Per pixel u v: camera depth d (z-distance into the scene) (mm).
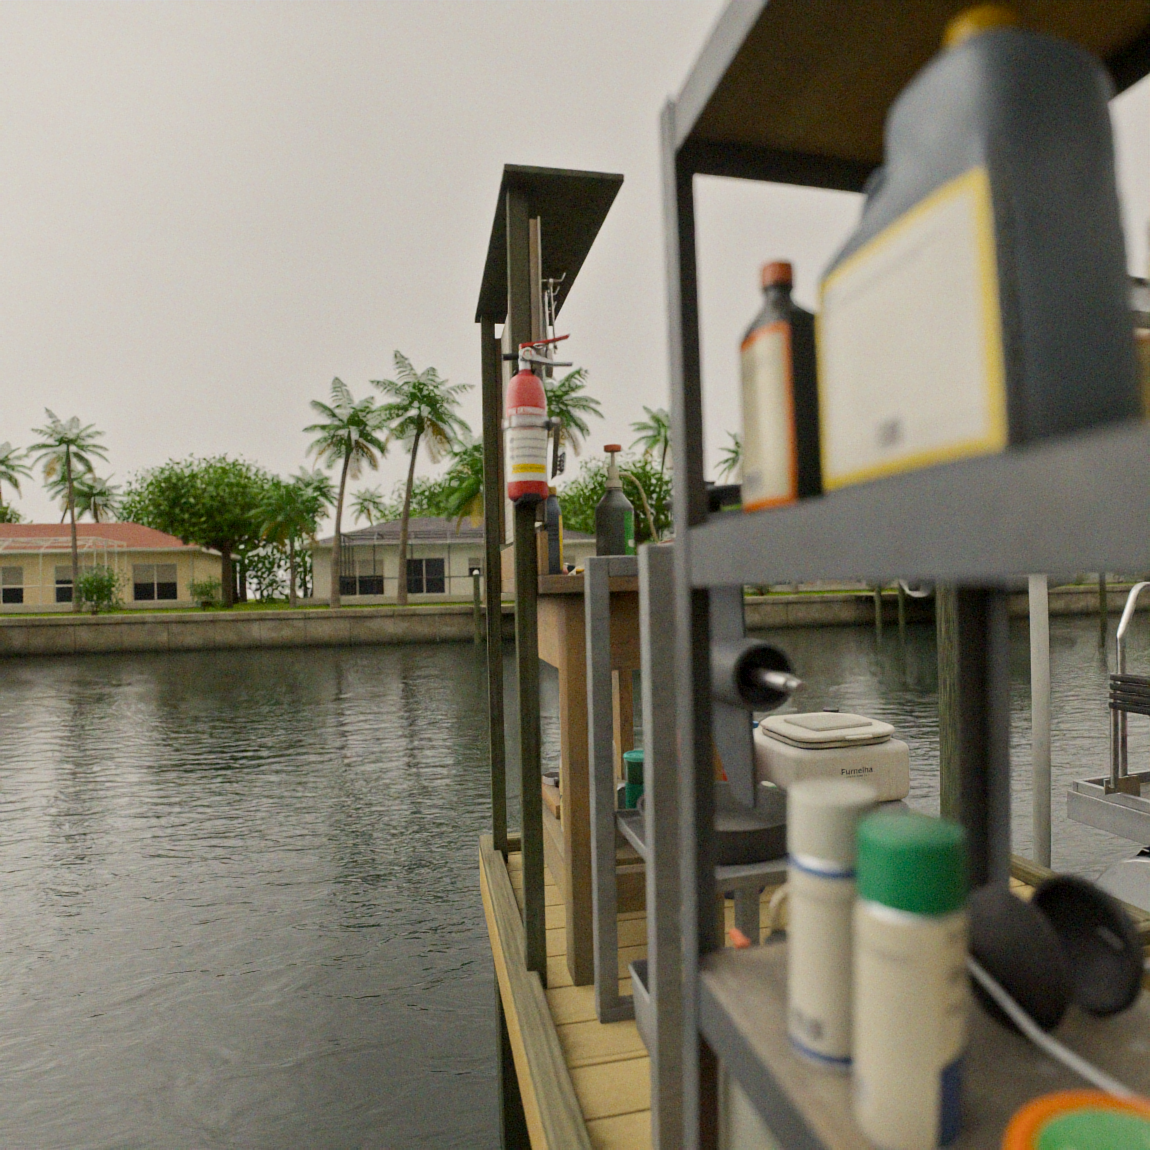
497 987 2183
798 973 525
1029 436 354
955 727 3042
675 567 684
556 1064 1186
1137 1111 333
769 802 1381
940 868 418
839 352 492
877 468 454
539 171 1481
